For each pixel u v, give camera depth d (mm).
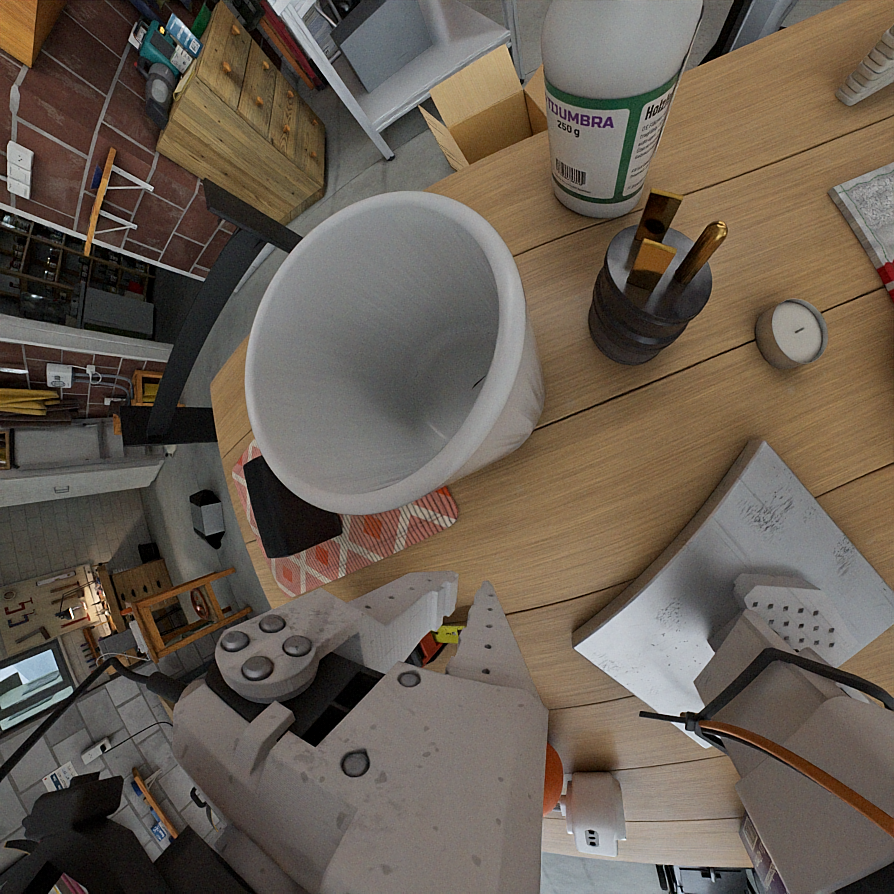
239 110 566
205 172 742
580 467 153
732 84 75
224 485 1629
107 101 383
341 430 110
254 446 251
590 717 154
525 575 168
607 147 77
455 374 167
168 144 564
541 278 150
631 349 112
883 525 74
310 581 236
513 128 648
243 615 1599
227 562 1744
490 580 176
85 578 1918
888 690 67
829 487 89
